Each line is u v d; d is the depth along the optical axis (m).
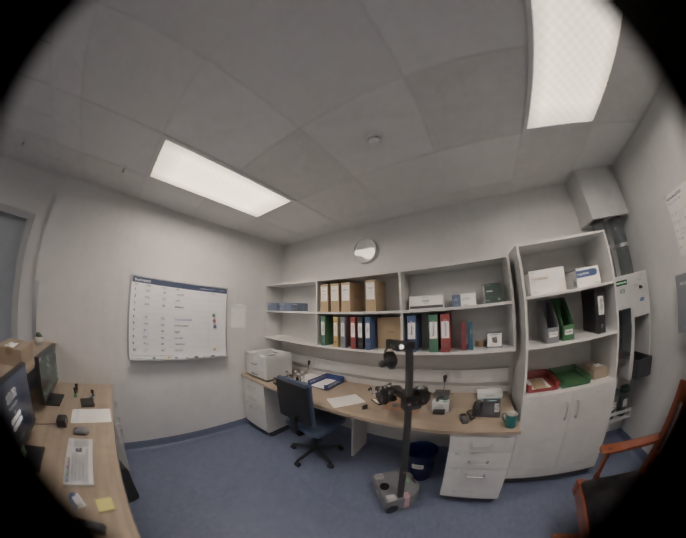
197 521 0.443
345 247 2.530
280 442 1.715
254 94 0.768
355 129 1.050
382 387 1.354
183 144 0.979
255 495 0.870
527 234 1.432
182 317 1.745
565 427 0.608
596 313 0.746
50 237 0.673
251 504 0.763
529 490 0.508
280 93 0.785
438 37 0.476
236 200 1.758
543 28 0.245
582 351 0.918
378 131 1.060
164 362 1.471
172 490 0.623
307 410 1.407
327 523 0.672
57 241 0.737
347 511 0.792
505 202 1.588
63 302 0.746
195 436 1.436
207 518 0.503
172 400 1.404
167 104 0.676
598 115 0.462
